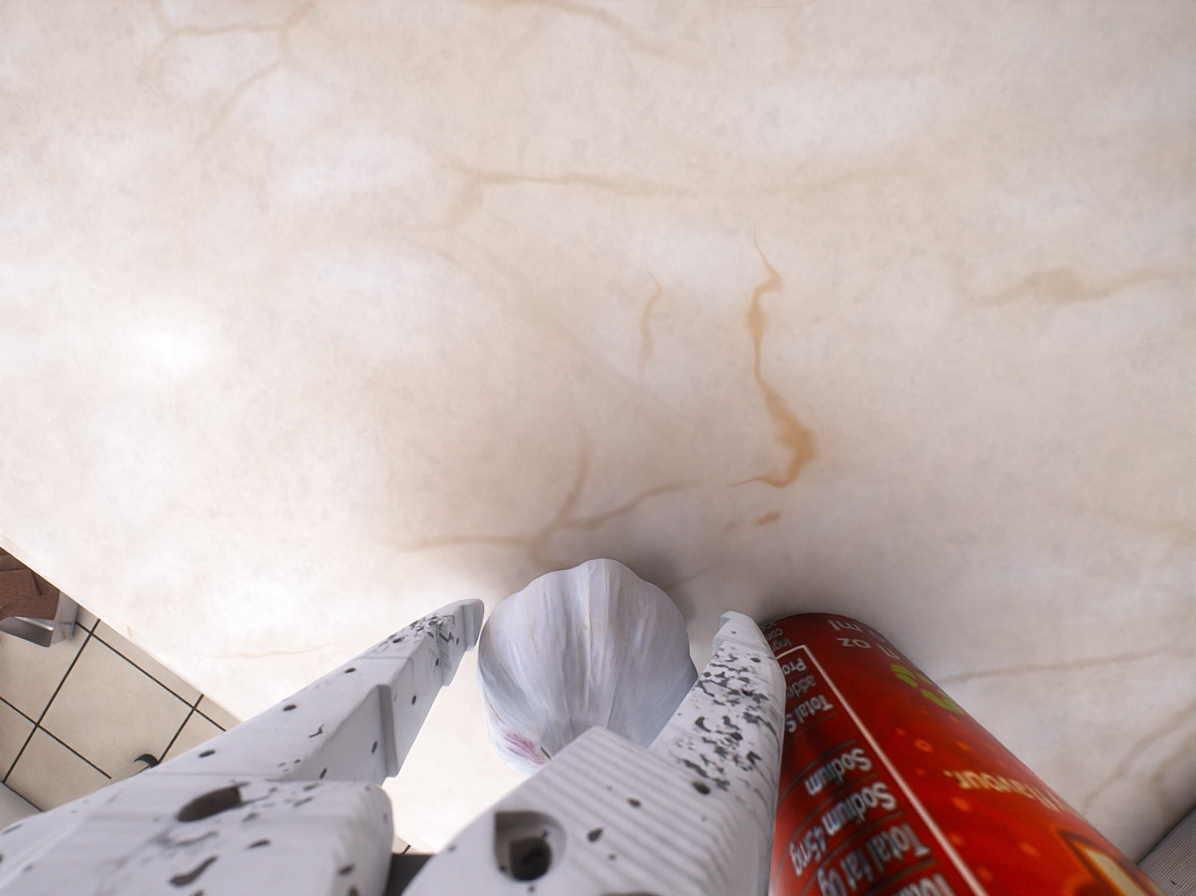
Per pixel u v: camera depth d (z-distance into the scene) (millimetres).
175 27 110
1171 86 96
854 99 101
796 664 95
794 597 114
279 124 111
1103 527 106
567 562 117
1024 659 111
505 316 112
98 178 116
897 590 112
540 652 81
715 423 111
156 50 111
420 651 80
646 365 110
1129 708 110
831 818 65
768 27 101
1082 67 97
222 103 111
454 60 106
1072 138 98
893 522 110
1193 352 101
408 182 110
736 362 109
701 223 106
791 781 75
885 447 108
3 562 1056
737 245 106
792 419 109
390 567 121
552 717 76
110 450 124
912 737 70
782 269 106
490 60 106
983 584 110
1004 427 106
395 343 115
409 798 128
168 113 113
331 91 109
